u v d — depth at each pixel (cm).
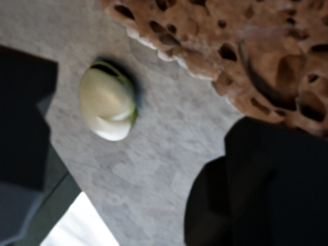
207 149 19.4
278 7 12.5
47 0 18.7
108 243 255.4
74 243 274.1
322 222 6.1
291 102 14.2
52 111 22.8
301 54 13.0
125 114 18.9
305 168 6.5
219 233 7.1
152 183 22.5
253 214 6.2
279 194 6.1
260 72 14.2
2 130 5.4
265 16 12.8
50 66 6.1
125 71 19.0
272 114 14.3
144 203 23.7
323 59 12.8
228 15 13.3
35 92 5.8
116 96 18.5
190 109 18.6
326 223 6.1
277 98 14.4
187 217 7.7
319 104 13.9
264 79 14.3
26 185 5.1
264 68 14.1
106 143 22.3
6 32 21.0
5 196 5.2
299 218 6.0
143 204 23.8
